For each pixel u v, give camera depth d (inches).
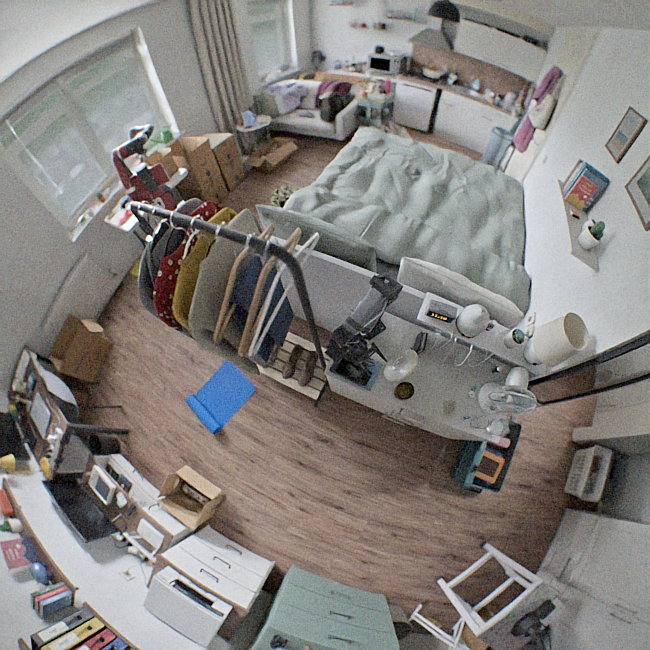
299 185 107.17
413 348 48.30
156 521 40.95
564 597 25.82
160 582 23.94
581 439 59.02
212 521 56.55
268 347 42.95
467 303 42.68
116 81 41.03
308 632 25.03
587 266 33.26
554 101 48.30
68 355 56.87
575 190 32.54
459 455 64.64
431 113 118.04
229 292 25.05
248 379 74.53
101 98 40.57
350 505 60.57
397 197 69.37
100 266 72.03
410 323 50.25
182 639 17.00
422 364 47.10
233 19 53.77
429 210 67.79
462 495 60.42
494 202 69.85
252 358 41.20
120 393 70.64
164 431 66.88
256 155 108.16
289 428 69.23
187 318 27.06
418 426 64.85
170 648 13.08
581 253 30.50
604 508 47.19
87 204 61.81
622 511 38.19
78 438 61.18
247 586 35.87
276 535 56.21
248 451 66.20
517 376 36.21
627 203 22.43
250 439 67.62
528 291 55.91
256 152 106.83
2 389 37.05
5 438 24.54
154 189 50.07
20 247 37.96
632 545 19.55
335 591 42.00
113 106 47.01
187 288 26.36
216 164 89.07
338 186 71.14
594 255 30.61
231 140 88.20
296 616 29.34
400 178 72.82
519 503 57.31
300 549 54.59
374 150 80.45
